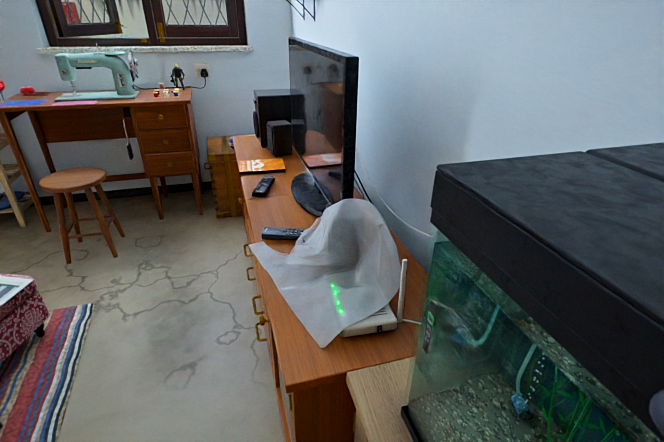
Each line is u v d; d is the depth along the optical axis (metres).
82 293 1.875
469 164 0.382
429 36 1.004
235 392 1.402
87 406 1.345
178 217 2.570
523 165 0.381
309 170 1.420
